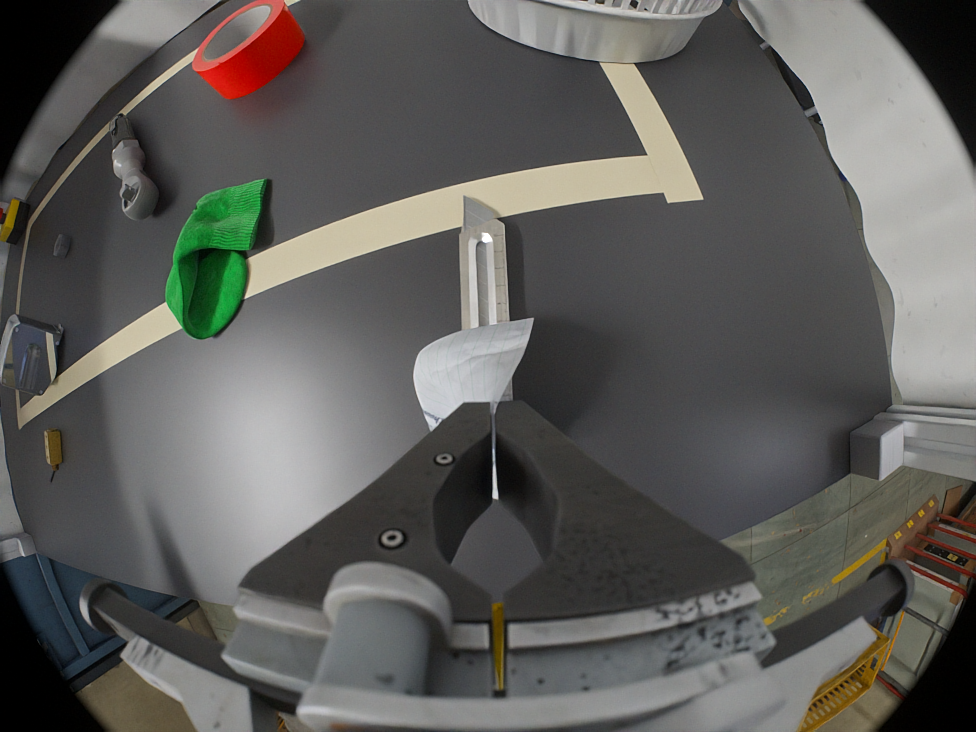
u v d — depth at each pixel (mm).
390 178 214
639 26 161
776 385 199
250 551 216
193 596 220
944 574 587
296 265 216
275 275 217
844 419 194
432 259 211
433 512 69
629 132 206
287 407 215
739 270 201
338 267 214
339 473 212
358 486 212
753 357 200
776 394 198
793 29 159
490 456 100
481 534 207
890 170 144
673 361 203
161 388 222
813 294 197
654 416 203
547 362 207
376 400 212
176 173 227
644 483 203
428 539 59
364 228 214
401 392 211
